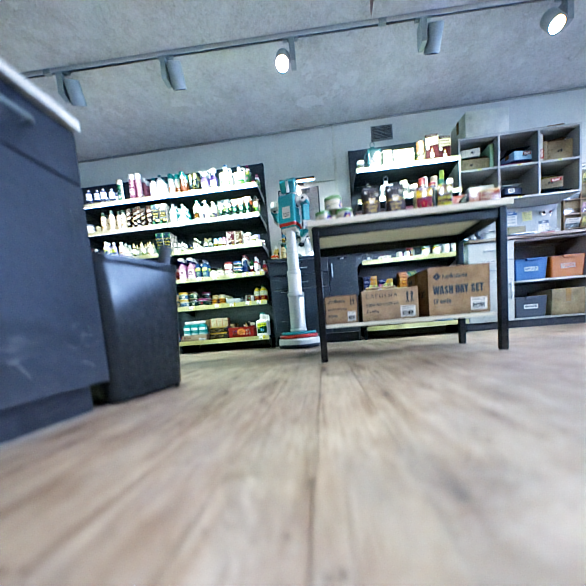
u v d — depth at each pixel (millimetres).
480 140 2911
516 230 2878
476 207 1399
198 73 2486
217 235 3398
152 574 264
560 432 484
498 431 507
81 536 324
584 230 2721
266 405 801
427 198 1475
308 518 322
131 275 1004
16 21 1975
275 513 336
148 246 3159
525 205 3121
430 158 2829
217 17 2055
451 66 2628
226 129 3208
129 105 2767
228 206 3015
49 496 414
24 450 608
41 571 278
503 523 290
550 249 3182
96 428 719
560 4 2162
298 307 2683
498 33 2350
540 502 317
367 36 2284
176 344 1189
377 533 291
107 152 3431
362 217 1447
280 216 2641
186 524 329
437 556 257
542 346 1487
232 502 364
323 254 1945
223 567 265
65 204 784
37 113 722
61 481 457
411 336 2951
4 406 601
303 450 496
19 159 669
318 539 289
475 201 1452
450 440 488
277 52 2216
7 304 621
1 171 629
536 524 285
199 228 3259
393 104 3039
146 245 3485
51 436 686
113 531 328
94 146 3307
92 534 326
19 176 666
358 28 2186
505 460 410
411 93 2909
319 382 1052
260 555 276
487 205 1392
